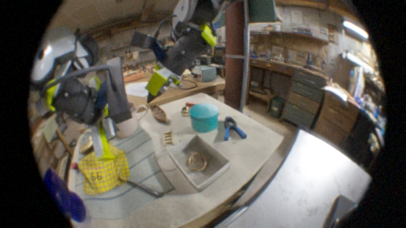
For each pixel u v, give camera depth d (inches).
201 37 7.19
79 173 4.32
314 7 23.63
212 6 5.74
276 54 66.05
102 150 4.43
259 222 3.26
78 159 5.61
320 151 6.25
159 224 3.61
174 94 18.37
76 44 2.04
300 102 44.93
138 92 20.33
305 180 4.63
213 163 7.90
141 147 9.14
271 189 4.96
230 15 13.21
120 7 48.32
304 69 39.27
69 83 2.18
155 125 12.29
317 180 4.14
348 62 21.58
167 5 78.10
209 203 5.21
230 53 16.45
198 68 23.68
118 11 53.42
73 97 2.78
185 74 31.73
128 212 3.68
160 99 16.83
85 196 2.83
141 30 98.87
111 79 4.14
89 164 4.79
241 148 9.17
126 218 3.24
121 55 93.73
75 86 2.86
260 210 3.92
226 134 10.15
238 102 20.35
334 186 2.73
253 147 9.13
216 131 11.33
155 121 13.00
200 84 22.63
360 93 13.38
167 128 11.84
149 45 6.72
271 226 2.80
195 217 4.36
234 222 3.57
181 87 21.43
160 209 4.57
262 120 62.96
